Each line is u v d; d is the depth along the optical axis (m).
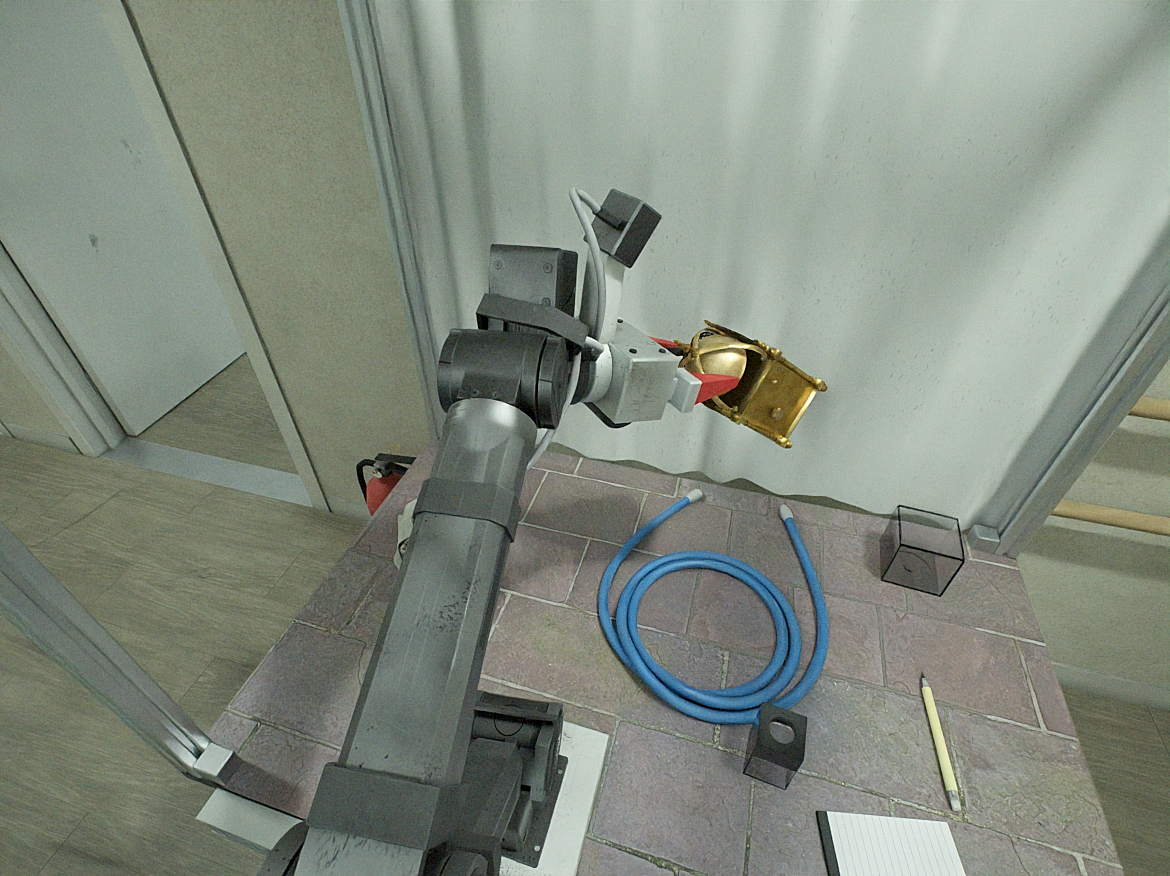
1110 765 1.323
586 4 0.602
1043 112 0.553
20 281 1.797
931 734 0.647
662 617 0.760
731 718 0.648
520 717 0.498
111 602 1.654
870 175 0.625
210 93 1.112
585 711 0.667
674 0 0.585
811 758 0.628
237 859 1.187
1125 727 1.388
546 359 0.341
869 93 0.585
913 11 0.535
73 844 1.207
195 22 1.035
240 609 1.636
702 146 0.652
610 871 0.551
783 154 0.634
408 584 0.282
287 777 0.614
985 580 0.804
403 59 0.700
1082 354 0.680
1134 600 1.251
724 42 0.587
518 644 0.731
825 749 0.635
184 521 1.888
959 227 0.635
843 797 0.599
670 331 0.812
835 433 0.845
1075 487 1.124
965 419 0.775
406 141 0.762
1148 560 1.180
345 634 0.742
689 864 0.555
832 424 0.835
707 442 0.927
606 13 0.601
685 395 0.460
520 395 0.339
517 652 0.722
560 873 0.538
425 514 0.301
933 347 0.721
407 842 0.226
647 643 0.732
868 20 0.555
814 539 0.860
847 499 0.911
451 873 0.232
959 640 0.735
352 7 0.638
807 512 0.901
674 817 0.585
